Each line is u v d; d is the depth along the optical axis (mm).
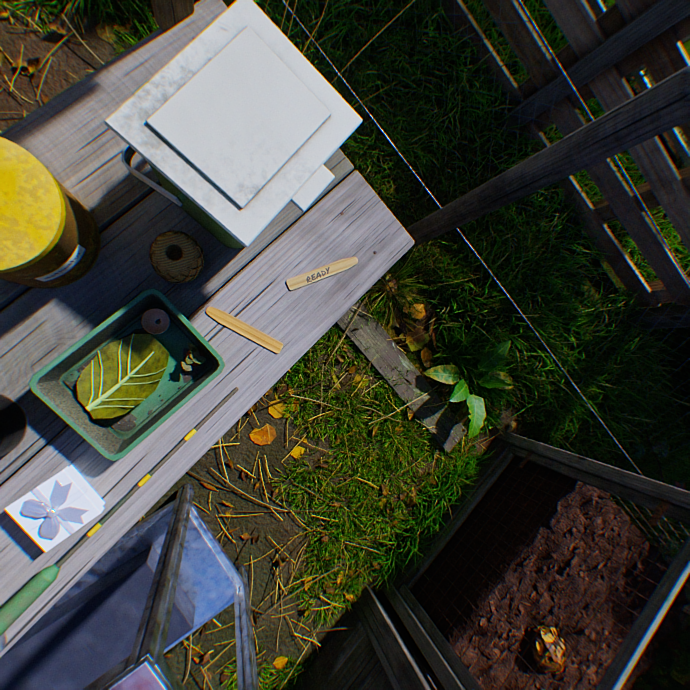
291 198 511
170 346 656
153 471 639
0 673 1064
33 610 606
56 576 590
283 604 1557
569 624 1415
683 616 1719
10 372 591
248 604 1296
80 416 593
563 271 1898
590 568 1448
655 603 984
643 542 1534
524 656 1390
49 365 560
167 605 799
